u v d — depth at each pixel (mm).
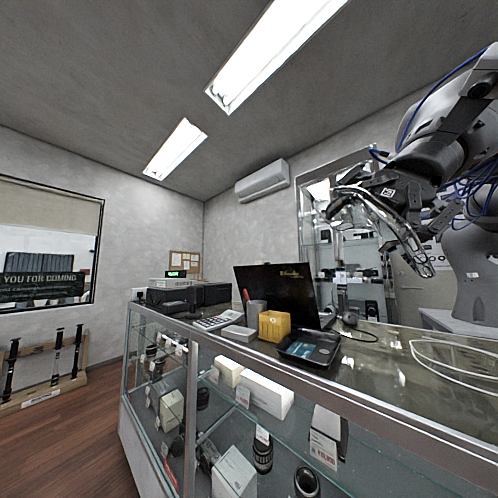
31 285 1614
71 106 1344
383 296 1288
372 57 1069
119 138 1670
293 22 972
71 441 1042
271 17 951
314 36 968
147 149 1825
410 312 1376
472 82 164
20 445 1023
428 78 1193
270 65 1154
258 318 505
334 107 1393
